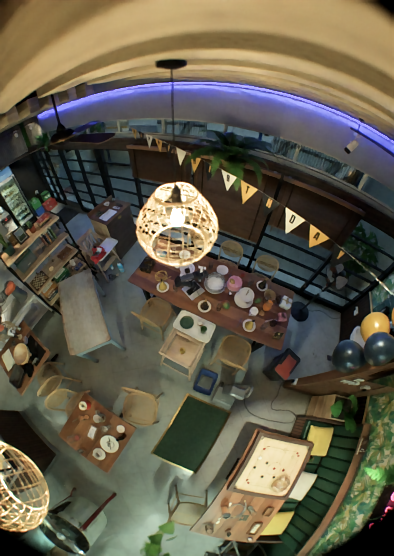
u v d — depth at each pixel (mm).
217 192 2407
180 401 2132
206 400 2135
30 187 4453
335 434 1192
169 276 2543
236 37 170
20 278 1888
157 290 2409
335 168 3300
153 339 2713
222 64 377
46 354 1786
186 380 2325
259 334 2012
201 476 1395
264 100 1341
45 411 1804
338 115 1043
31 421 1629
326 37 54
